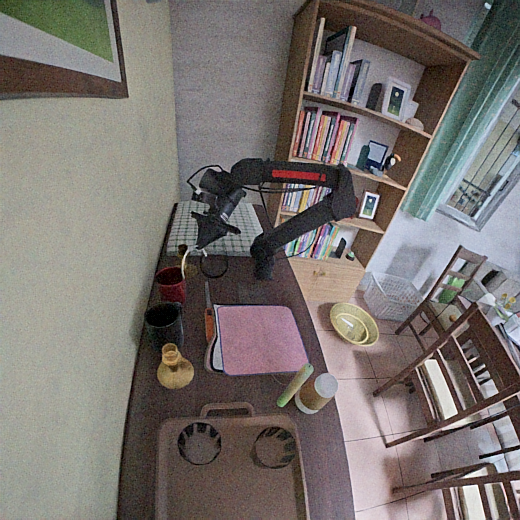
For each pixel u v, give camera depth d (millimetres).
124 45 202
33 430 184
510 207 798
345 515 350
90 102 186
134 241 485
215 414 468
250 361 527
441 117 459
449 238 1232
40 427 195
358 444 1184
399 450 1139
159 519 344
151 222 625
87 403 302
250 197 1281
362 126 756
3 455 141
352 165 939
